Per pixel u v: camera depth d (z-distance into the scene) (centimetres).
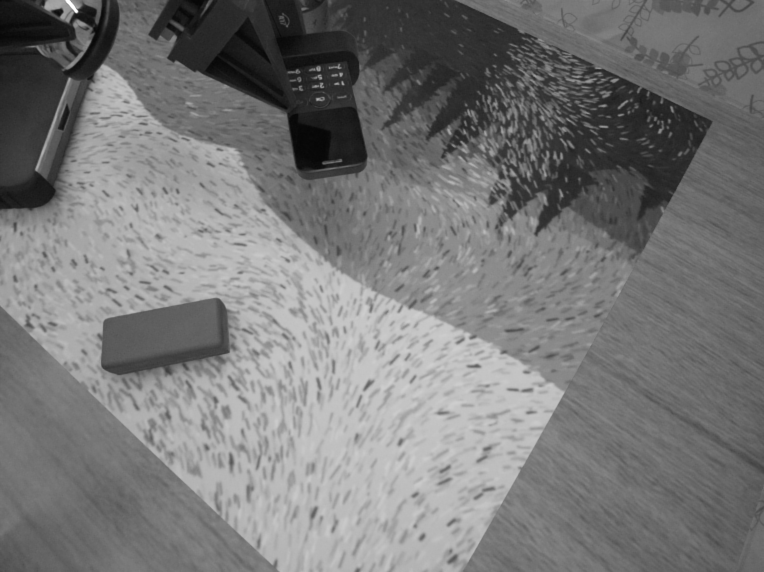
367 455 39.5
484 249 49.0
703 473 39.5
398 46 63.4
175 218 49.9
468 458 39.6
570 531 37.3
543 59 63.0
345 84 39.3
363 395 41.8
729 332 45.5
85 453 39.1
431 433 40.5
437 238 49.5
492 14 67.3
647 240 50.1
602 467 39.6
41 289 45.8
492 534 37.1
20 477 38.1
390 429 40.6
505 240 49.6
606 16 61.8
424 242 49.3
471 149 55.3
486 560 36.3
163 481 38.3
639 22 59.9
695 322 45.9
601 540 37.0
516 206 51.7
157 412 40.7
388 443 40.0
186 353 40.5
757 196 53.3
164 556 35.8
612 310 46.3
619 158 55.3
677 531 37.4
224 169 53.1
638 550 36.8
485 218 50.8
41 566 35.3
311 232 49.5
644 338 45.0
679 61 60.3
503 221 50.7
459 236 49.7
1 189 46.7
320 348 43.7
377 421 40.8
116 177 52.2
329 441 40.0
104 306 45.1
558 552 36.6
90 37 39.4
